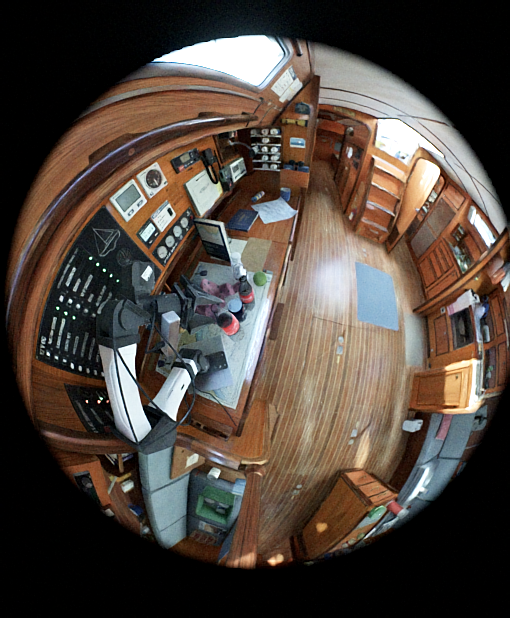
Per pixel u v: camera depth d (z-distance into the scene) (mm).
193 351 427
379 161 1054
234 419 463
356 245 1907
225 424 438
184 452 524
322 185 2778
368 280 1650
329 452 900
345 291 1597
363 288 1604
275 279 700
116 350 134
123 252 319
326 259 1789
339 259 1790
